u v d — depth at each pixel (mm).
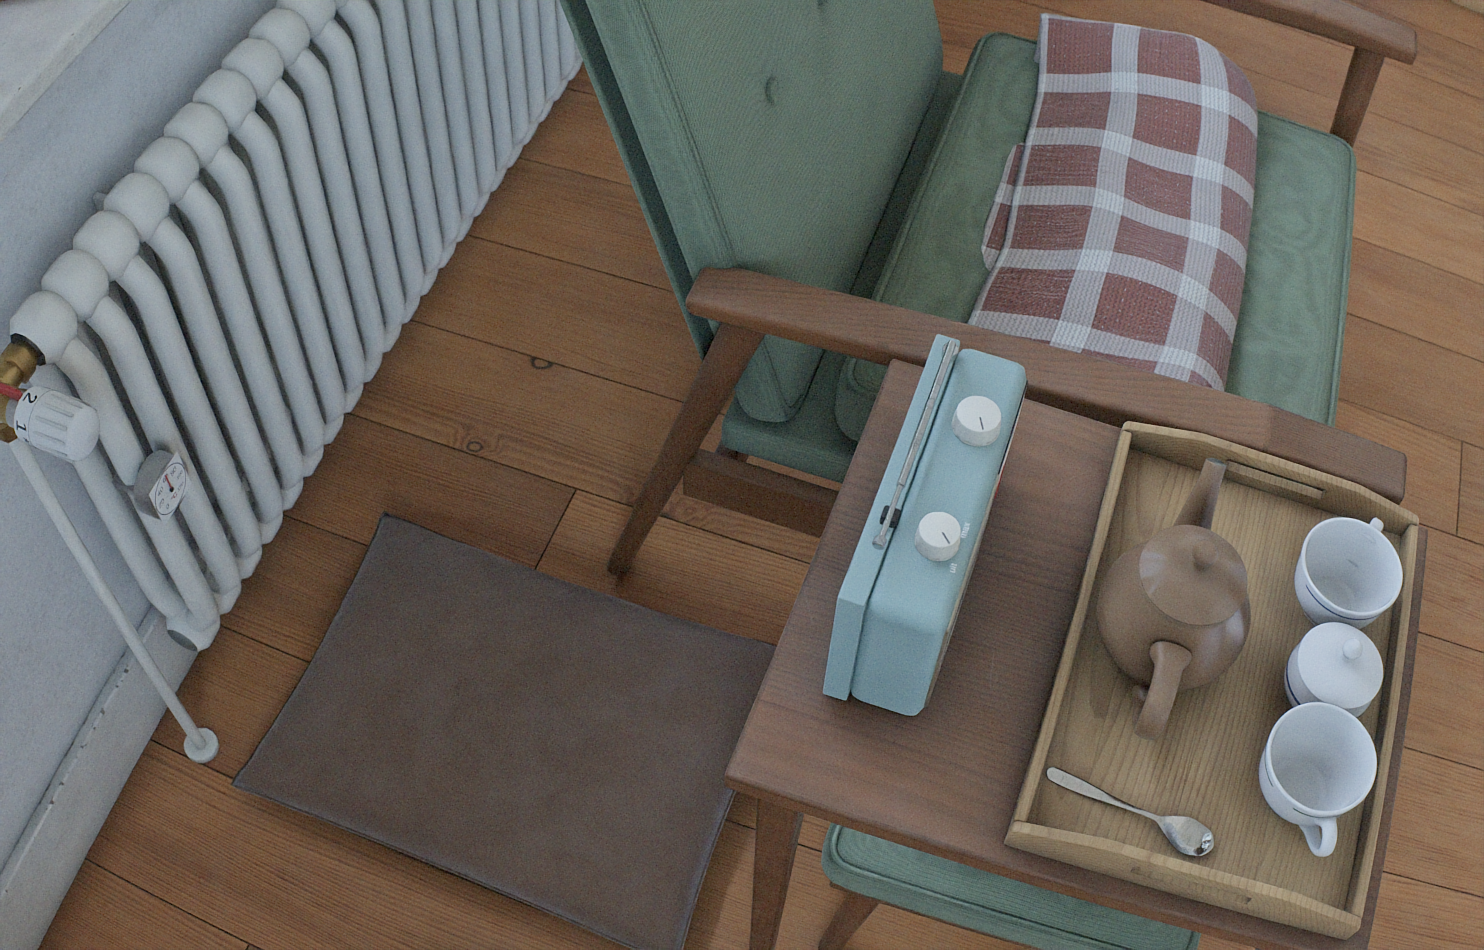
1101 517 1121
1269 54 2452
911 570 960
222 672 1727
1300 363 1468
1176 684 965
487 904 1568
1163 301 1440
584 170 2229
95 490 1361
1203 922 955
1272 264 1549
